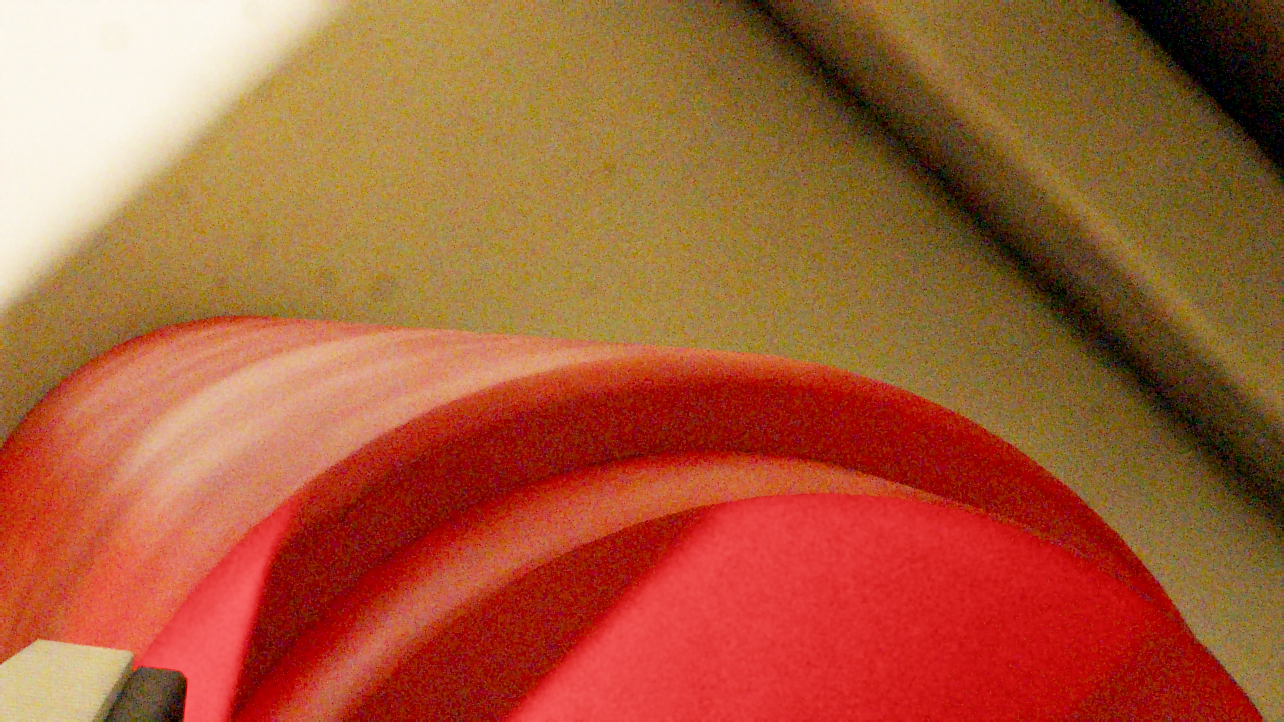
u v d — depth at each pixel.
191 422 0.162
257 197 0.274
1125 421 0.298
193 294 0.273
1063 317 0.296
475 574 0.104
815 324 0.289
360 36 0.276
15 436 0.258
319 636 0.111
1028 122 0.273
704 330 0.286
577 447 0.117
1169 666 0.108
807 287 0.289
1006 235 0.292
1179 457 0.299
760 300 0.287
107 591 0.135
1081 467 0.297
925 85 0.272
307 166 0.275
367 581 0.113
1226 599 0.301
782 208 0.288
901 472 0.120
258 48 0.274
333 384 0.143
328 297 0.276
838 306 0.289
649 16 0.284
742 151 0.286
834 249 0.289
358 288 0.277
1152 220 0.276
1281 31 0.267
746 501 0.104
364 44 0.276
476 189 0.280
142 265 0.272
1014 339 0.294
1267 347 0.280
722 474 0.109
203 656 0.113
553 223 0.282
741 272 0.287
